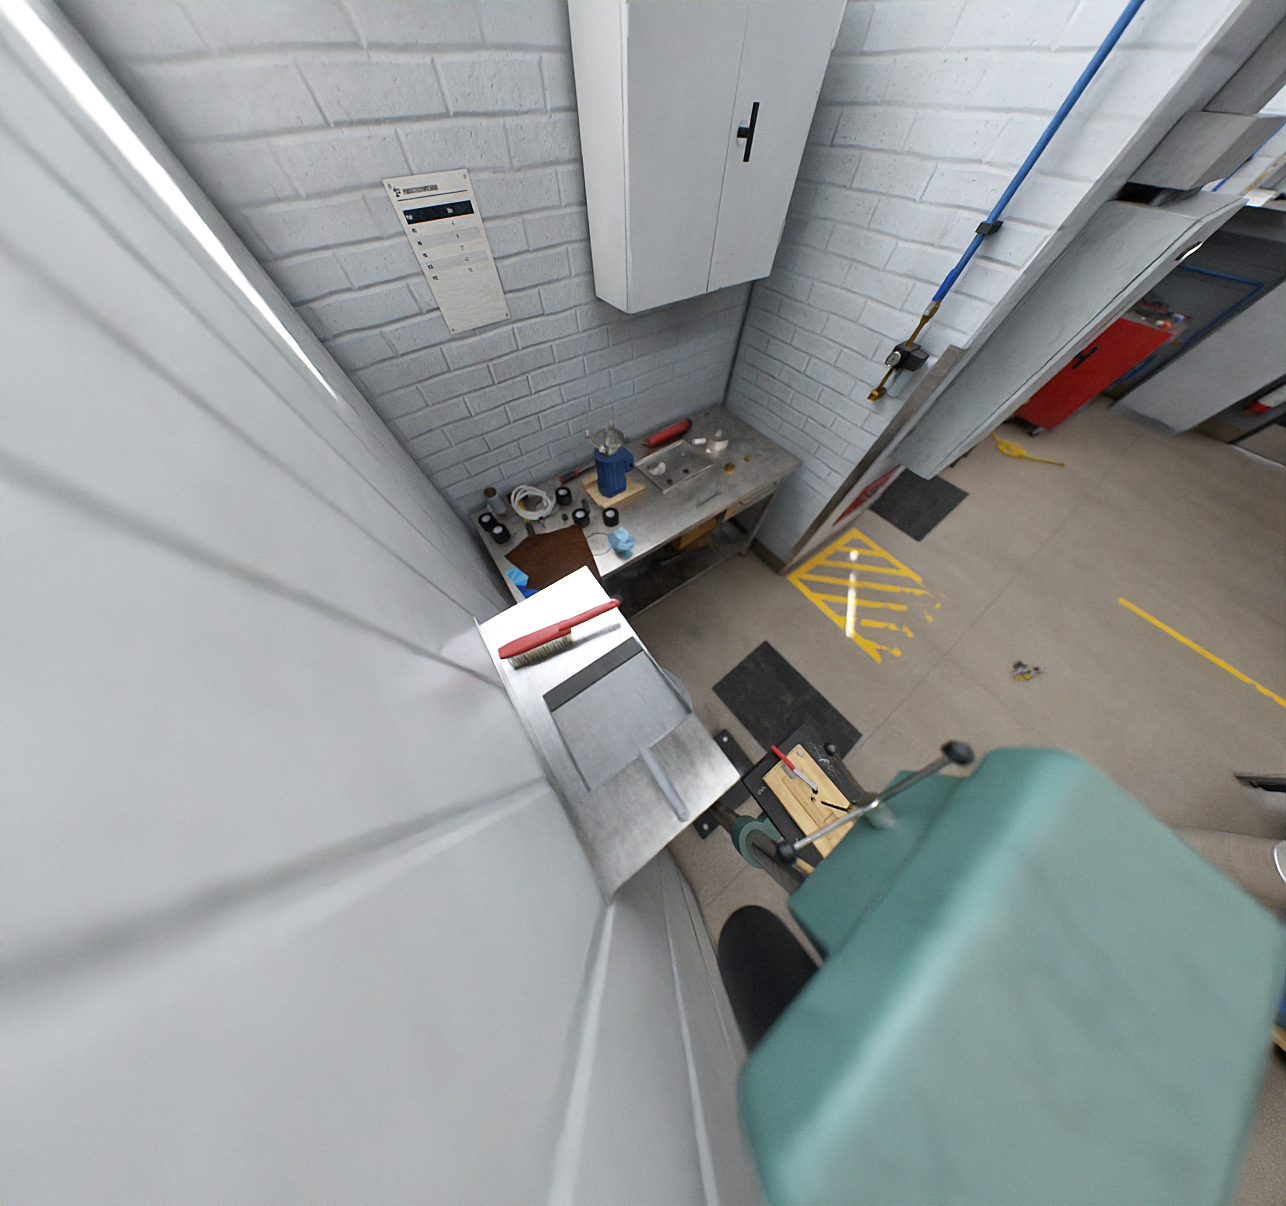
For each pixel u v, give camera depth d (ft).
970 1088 0.687
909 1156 0.642
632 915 1.611
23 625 0.322
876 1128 0.665
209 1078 0.273
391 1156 0.348
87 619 0.373
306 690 0.614
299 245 2.104
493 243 2.665
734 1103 1.353
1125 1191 0.610
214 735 0.431
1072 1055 0.706
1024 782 1.060
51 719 0.306
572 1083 0.657
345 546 1.077
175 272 1.002
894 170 2.833
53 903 0.253
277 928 0.380
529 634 2.010
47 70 0.922
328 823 0.508
